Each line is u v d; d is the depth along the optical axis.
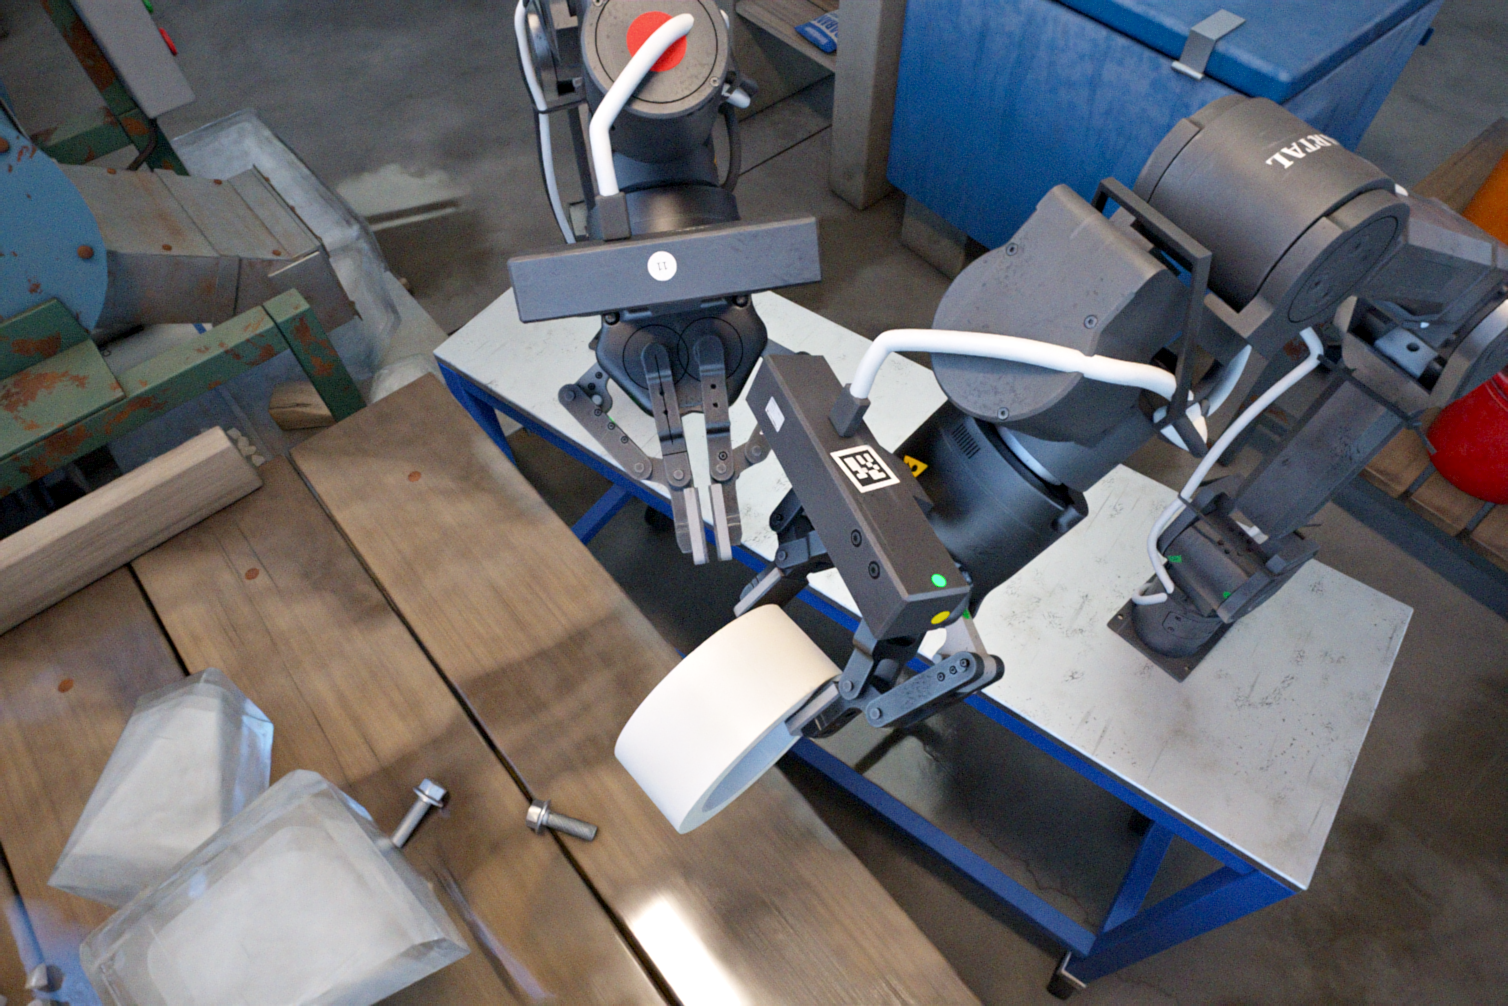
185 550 0.856
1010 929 1.358
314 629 0.807
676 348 0.442
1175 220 0.327
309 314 1.010
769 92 2.466
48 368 0.951
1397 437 1.598
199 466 0.831
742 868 0.689
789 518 0.454
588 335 1.067
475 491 0.886
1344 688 0.809
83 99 2.599
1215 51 1.304
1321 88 1.350
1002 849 1.421
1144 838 1.239
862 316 2.059
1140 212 0.291
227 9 2.852
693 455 0.967
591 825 0.697
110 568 0.838
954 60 1.676
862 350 1.044
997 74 1.619
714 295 0.370
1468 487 1.518
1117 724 0.796
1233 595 0.707
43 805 0.727
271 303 1.007
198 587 0.833
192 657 0.795
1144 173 0.332
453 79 2.612
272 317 0.996
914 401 1.001
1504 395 1.386
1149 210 0.291
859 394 0.338
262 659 0.792
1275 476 0.657
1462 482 1.520
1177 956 1.333
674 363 0.442
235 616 0.816
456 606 0.817
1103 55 1.441
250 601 0.824
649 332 0.441
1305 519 0.667
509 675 0.779
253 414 1.447
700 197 0.419
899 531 0.324
